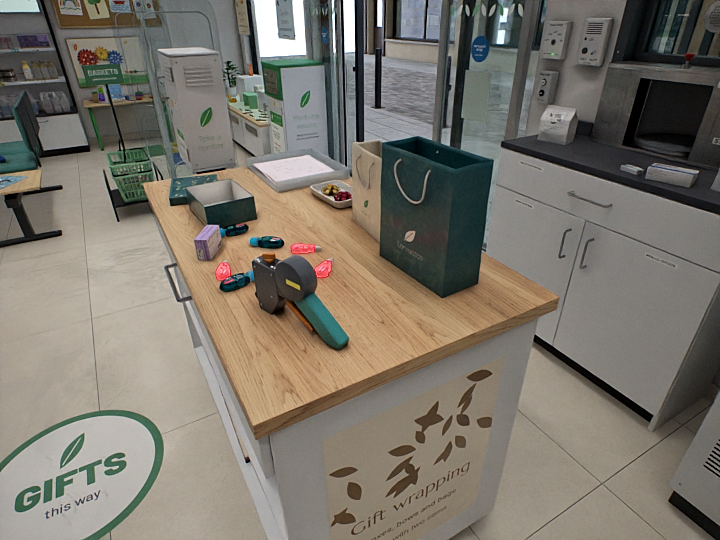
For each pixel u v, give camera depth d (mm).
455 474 1150
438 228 927
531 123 2294
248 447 1219
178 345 2213
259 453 799
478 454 1166
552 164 1784
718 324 1554
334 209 1424
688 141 1824
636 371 1700
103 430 1767
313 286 837
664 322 1557
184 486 1556
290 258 836
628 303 1655
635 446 1679
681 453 1651
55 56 5045
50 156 5147
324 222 1338
